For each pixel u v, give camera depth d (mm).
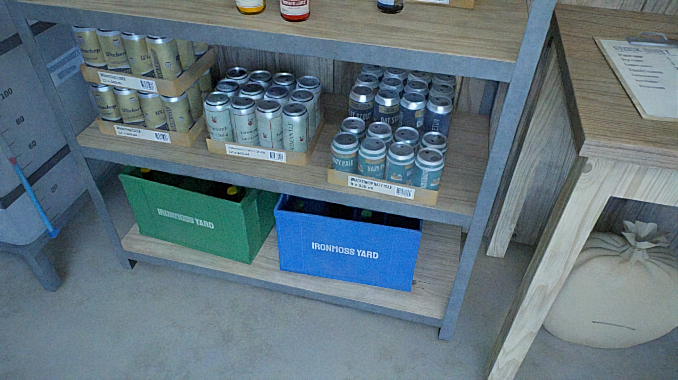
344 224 1285
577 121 792
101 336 1418
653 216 1516
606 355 1401
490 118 1379
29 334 1419
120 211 1817
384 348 1405
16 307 1488
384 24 953
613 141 730
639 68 904
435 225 1649
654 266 1217
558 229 893
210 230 1442
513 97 879
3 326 1437
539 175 1521
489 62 849
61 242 1694
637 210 1516
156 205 1449
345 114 1399
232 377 1330
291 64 1482
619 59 932
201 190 1650
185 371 1340
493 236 1616
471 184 1171
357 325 1461
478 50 871
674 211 1486
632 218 1540
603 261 1224
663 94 832
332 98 1466
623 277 1216
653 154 725
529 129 1327
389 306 1396
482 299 1542
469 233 1124
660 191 801
